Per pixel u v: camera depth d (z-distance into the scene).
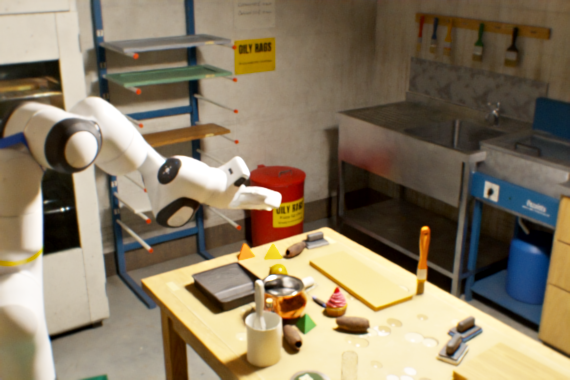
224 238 4.376
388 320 1.869
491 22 3.749
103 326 3.446
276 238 4.165
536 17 3.526
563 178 3.021
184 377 2.184
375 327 1.835
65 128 1.158
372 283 2.039
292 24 4.183
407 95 4.439
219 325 1.840
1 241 1.176
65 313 3.224
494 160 3.333
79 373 3.063
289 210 4.114
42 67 3.347
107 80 3.550
